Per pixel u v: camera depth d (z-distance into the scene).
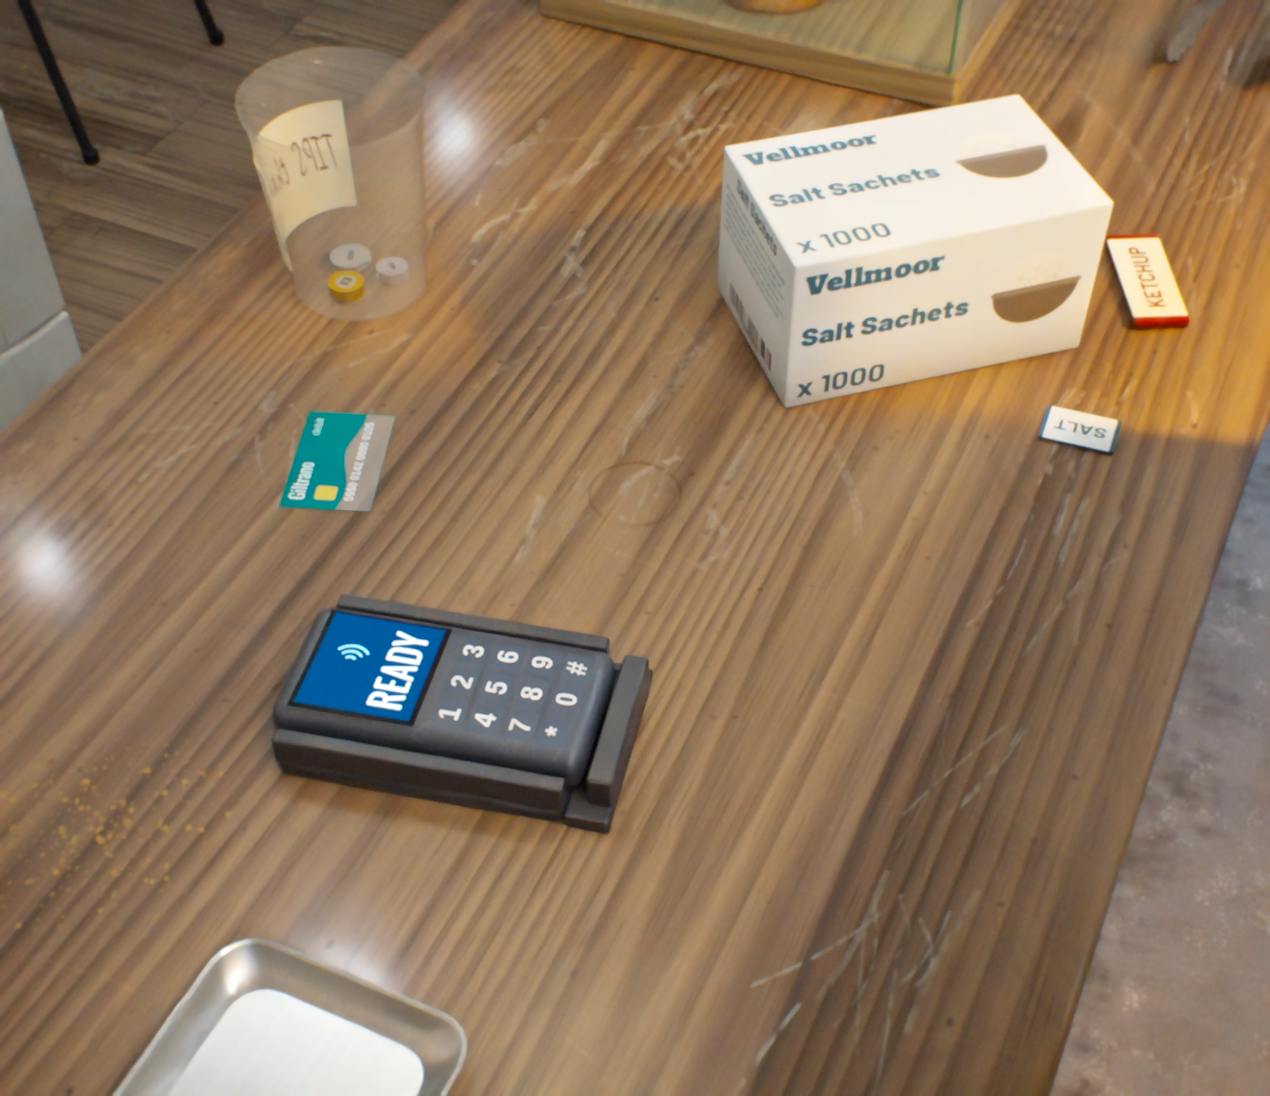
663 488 1.042
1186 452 1.062
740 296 1.126
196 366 1.120
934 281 1.050
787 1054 0.788
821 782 0.892
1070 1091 1.764
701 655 0.951
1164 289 1.161
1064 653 0.952
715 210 1.238
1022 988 0.812
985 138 1.100
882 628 0.964
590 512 1.028
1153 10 1.420
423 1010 0.787
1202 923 1.897
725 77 1.359
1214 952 1.873
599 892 0.846
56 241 2.748
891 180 1.069
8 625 0.968
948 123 1.112
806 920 0.836
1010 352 1.114
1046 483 1.044
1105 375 1.112
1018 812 0.879
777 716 0.921
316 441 1.069
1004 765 0.899
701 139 1.300
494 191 1.255
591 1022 0.799
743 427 1.080
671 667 0.945
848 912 0.839
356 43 3.161
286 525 1.021
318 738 0.874
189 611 0.974
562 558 1.002
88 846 0.867
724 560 1.000
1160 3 1.428
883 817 0.877
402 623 0.918
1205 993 1.840
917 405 1.093
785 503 1.033
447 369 1.119
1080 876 0.853
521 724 0.872
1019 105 1.126
